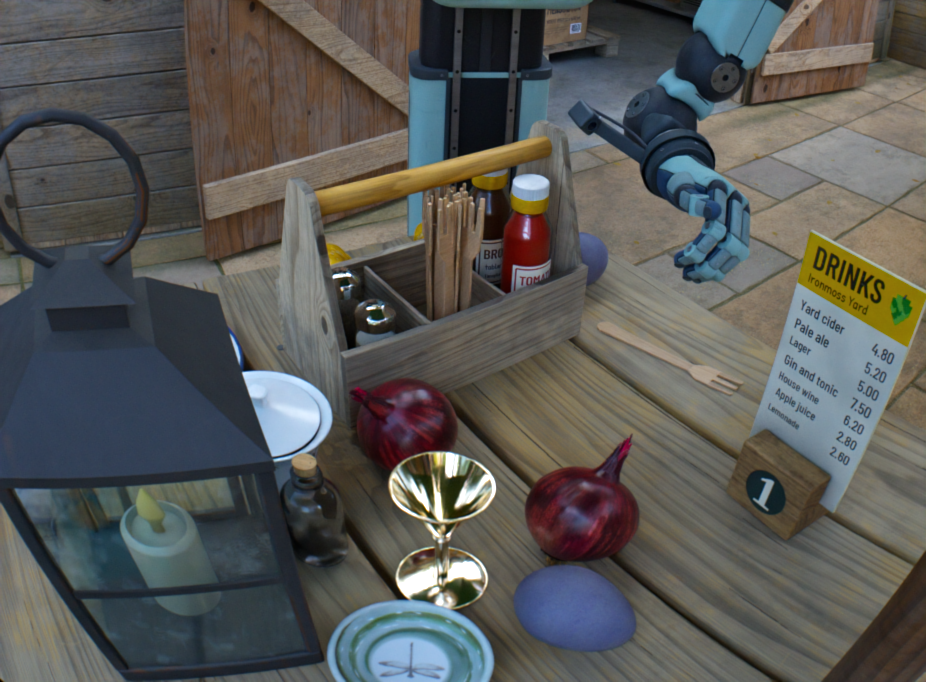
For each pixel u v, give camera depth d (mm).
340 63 2174
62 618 282
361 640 327
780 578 388
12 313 292
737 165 2921
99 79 1900
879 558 388
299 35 2074
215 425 263
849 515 440
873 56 4360
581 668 323
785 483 431
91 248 282
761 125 3349
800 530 429
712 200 550
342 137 2251
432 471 398
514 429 562
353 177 2309
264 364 609
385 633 337
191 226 2159
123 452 239
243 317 674
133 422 249
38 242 1861
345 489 474
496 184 691
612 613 330
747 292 2037
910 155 3009
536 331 657
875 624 178
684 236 2356
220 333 337
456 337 594
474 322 603
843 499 458
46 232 1857
